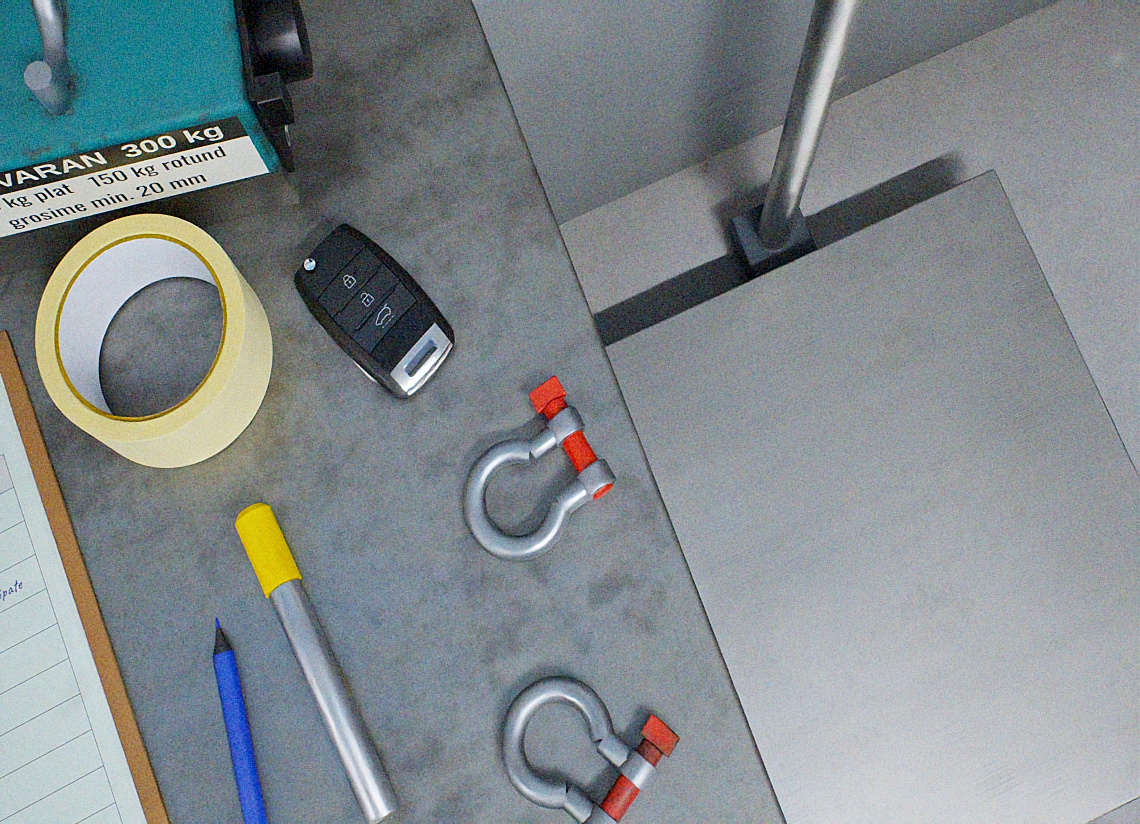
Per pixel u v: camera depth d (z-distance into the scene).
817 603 1.361
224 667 0.601
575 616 0.613
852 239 1.451
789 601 1.362
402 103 0.674
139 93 0.570
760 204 1.565
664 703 0.603
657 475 1.395
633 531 0.621
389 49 0.681
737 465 1.396
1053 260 1.543
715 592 1.366
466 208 0.660
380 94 0.675
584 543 0.621
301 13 0.622
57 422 0.639
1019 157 1.573
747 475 1.393
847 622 1.356
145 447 0.593
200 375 0.643
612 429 0.633
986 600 1.359
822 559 1.372
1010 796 1.314
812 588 1.365
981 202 1.458
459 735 0.602
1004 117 1.585
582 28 1.184
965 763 1.322
